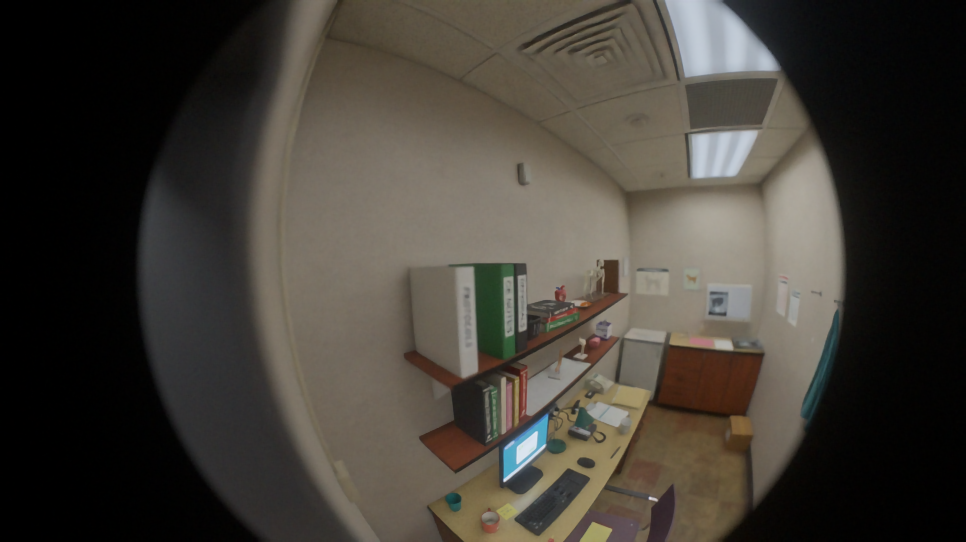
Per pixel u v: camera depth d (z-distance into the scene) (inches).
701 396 73.64
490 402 30.44
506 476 34.32
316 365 22.47
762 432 35.39
